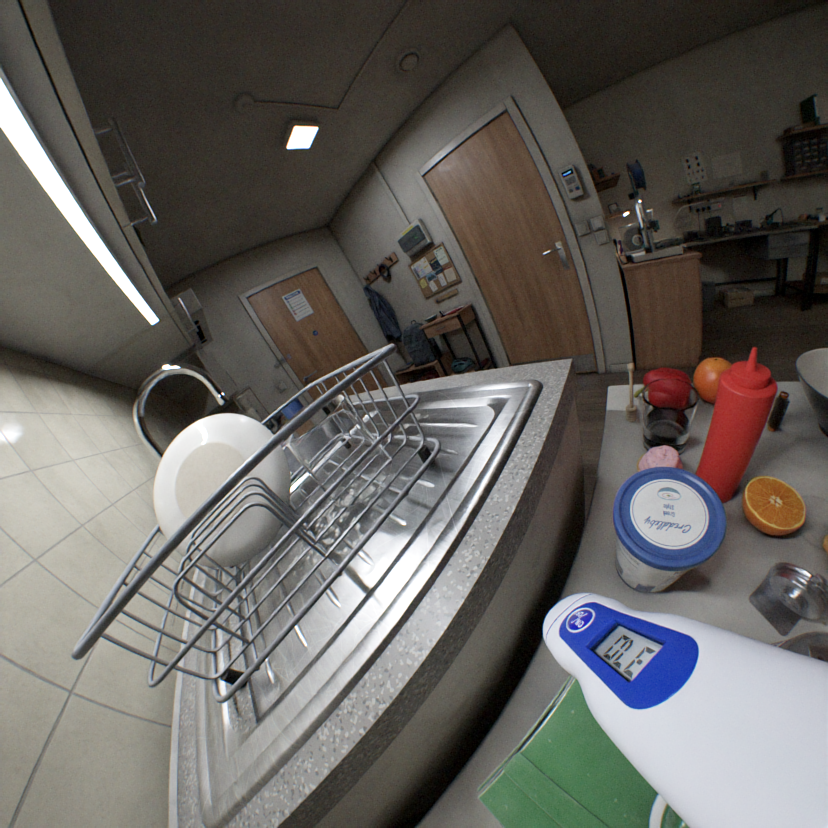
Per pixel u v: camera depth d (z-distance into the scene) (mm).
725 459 138
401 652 103
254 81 331
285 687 100
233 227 1194
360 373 155
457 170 1183
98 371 299
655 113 687
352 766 59
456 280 1866
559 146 770
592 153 1303
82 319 176
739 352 881
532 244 1323
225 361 1624
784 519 84
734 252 1008
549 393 238
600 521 248
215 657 109
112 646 73
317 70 414
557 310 1548
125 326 296
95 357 263
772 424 148
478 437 247
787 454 120
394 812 74
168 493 173
